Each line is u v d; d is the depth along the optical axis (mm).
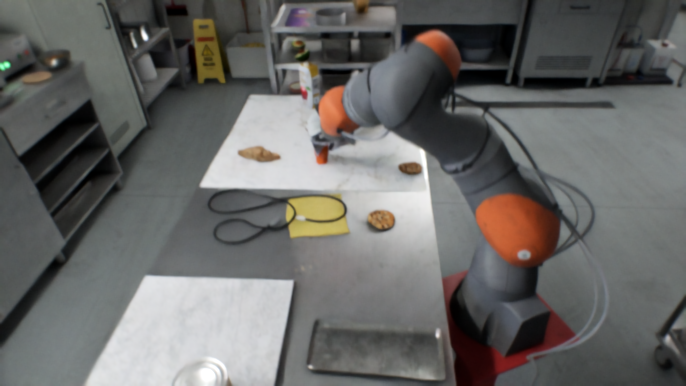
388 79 833
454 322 1232
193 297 1098
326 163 1601
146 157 3374
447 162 928
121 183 3106
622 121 3612
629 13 4358
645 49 4240
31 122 2193
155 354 973
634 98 3939
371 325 1031
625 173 3032
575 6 3673
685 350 1725
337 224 1331
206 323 1035
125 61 3348
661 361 1870
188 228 1338
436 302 1090
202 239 1297
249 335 1006
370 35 2335
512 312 1083
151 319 1049
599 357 1937
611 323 2074
